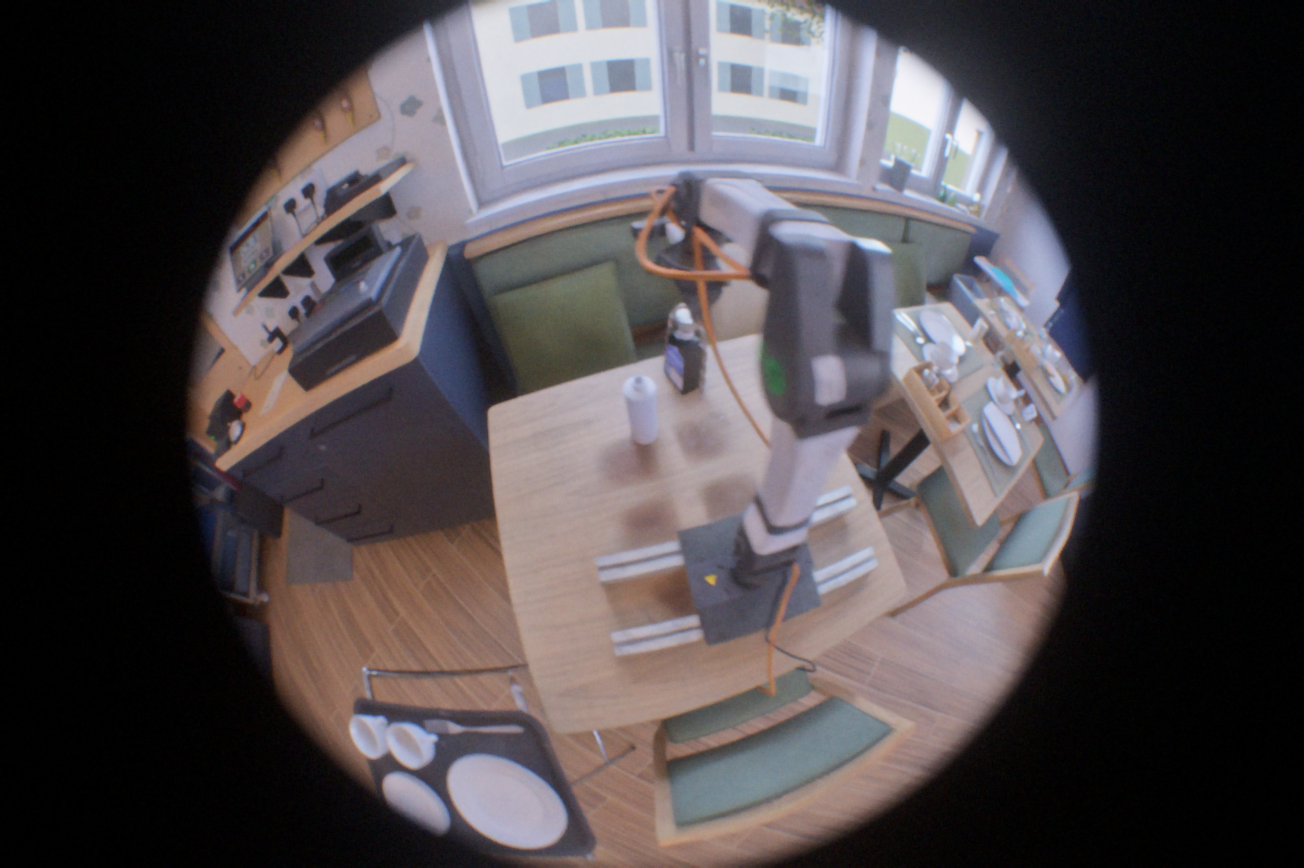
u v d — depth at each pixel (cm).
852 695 46.9
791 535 34.7
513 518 61.8
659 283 110.0
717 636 44.7
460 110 55.3
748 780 32.2
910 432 147.0
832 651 99.2
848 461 63.0
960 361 76.2
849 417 22.1
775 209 20.2
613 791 72.9
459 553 130.4
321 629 100.0
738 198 24.3
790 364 19.9
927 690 75.8
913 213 100.7
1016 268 111.2
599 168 88.3
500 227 85.4
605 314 97.5
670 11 40.6
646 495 63.0
